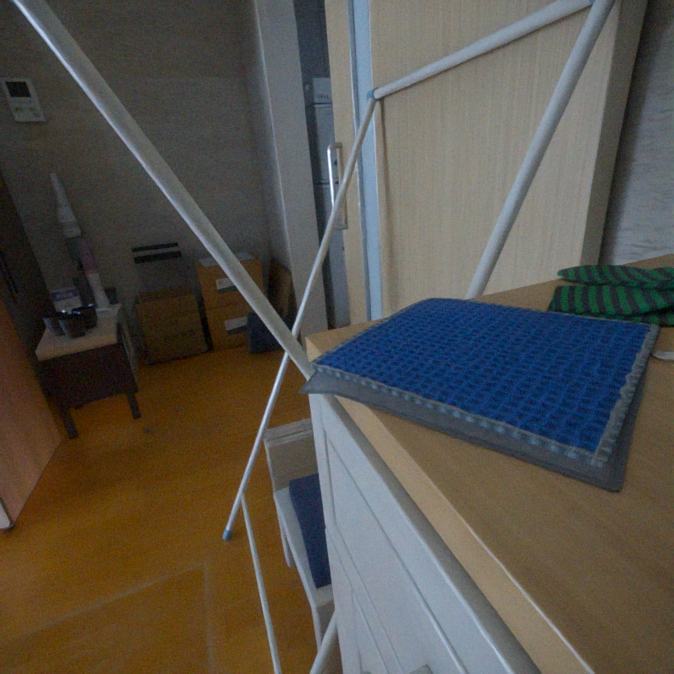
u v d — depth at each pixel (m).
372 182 1.100
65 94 2.191
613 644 0.117
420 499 0.191
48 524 1.326
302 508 0.939
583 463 0.177
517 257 0.651
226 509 1.297
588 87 0.496
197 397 1.979
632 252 0.533
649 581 0.132
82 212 2.378
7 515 1.270
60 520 1.335
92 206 2.385
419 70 0.747
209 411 1.849
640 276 0.376
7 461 1.303
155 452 1.609
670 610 0.124
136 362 2.329
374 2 0.890
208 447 1.603
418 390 0.238
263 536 1.187
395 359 0.278
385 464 0.231
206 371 2.238
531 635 0.132
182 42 2.285
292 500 0.990
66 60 0.320
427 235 0.878
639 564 0.137
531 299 0.375
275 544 1.158
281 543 1.159
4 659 0.972
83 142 2.278
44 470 1.504
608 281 0.368
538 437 0.190
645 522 0.151
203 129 2.447
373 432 0.233
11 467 1.317
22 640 1.004
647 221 0.509
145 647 0.950
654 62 0.473
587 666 0.113
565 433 0.191
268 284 2.846
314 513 0.920
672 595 0.128
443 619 0.178
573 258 0.558
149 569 1.131
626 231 0.534
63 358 1.650
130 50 2.222
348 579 0.358
